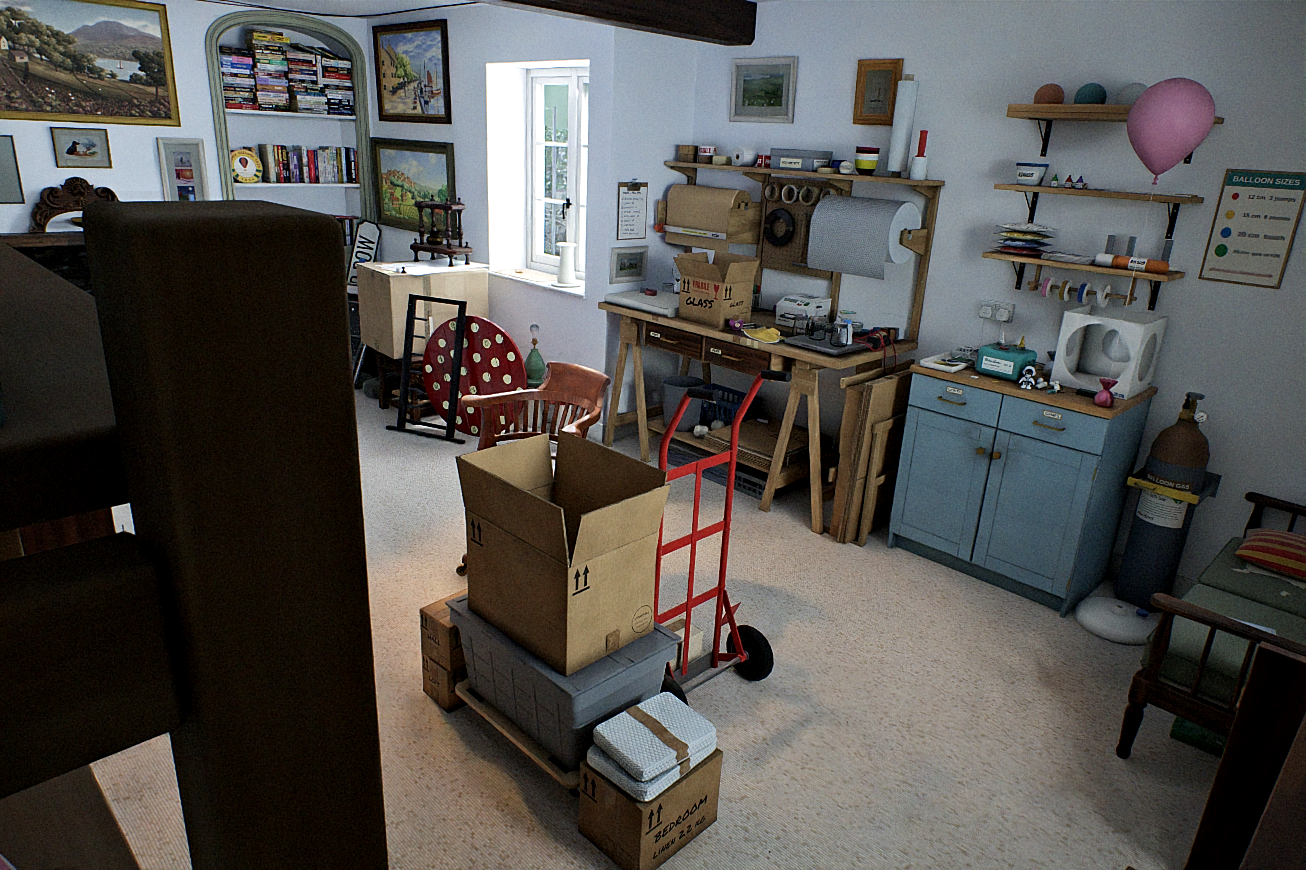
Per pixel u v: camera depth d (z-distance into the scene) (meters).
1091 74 3.470
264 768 0.156
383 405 5.550
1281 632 2.631
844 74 4.252
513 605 2.332
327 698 0.162
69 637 0.133
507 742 2.587
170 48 5.300
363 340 5.505
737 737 2.662
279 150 5.985
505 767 2.485
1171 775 2.595
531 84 5.452
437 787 2.396
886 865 2.213
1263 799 1.135
